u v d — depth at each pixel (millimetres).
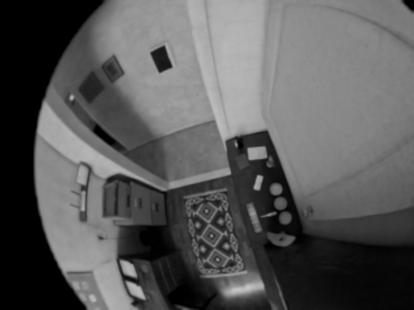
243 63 515
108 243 581
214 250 1426
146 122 1687
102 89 664
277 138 514
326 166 249
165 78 1209
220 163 1950
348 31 74
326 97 190
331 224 486
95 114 847
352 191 179
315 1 71
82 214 321
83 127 316
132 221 856
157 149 2046
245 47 433
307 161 328
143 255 927
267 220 812
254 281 1256
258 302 1091
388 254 130
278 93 382
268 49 320
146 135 1938
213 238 1496
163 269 851
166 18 490
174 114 1837
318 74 183
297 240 671
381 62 61
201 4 178
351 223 351
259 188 880
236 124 947
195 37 312
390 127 89
